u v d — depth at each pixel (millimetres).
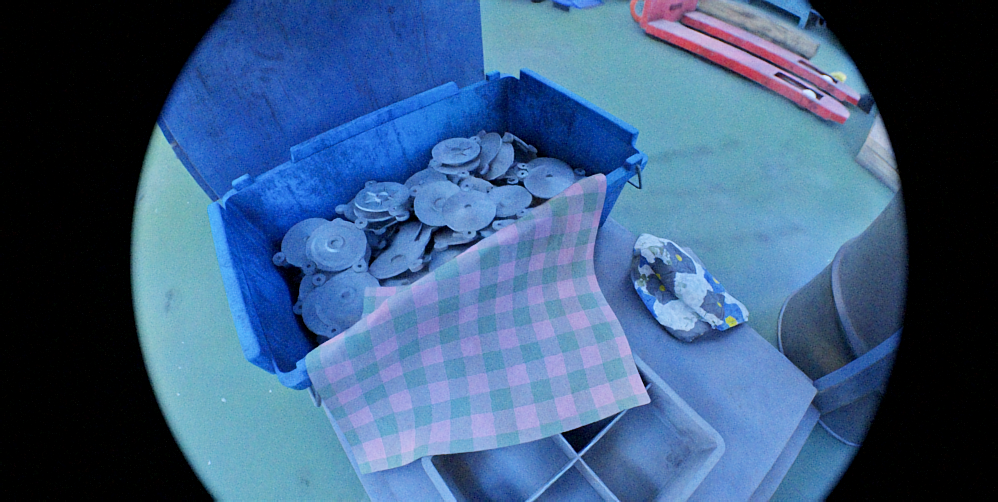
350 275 495
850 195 1082
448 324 420
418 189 611
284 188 536
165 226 979
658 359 522
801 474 587
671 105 1378
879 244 506
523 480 422
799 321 704
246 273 404
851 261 586
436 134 669
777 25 1657
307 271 495
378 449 423
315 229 542
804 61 1617
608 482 419
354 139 569
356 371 361
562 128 653
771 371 506
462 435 393
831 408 478
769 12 2450
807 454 610
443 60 674
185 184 1102
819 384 505
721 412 472
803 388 487
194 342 746
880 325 478
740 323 557
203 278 859
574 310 497
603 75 1523
